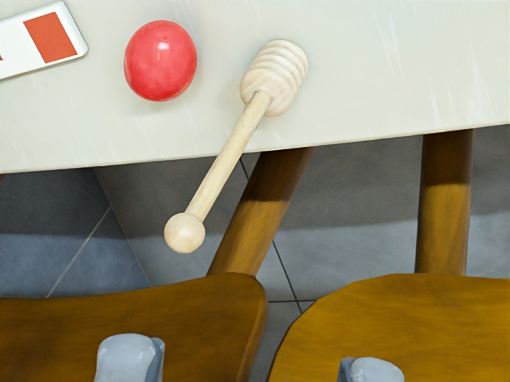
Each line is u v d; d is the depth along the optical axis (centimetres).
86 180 144.4
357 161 130.9
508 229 128.6
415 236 133.9
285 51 36.2
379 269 138.6
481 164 125.2
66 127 42.6
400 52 35.7
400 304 55.1
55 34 39.4
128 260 150.8
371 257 138.0
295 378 51.5
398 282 56.5
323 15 36.0
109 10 38.9
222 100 39.2
